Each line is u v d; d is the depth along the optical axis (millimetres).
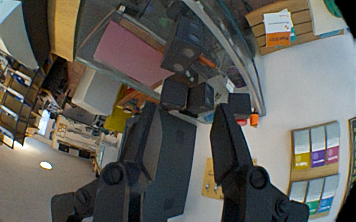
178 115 1298
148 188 642
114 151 1901
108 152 1827
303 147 338
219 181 54
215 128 68
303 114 400
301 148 348
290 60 514
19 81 720
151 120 60
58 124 3790
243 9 706
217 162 58
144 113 63
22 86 802
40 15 131
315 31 73
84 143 4422
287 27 378
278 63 598
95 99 1409
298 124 417
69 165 2618
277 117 546
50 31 234
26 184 648
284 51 557
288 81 520
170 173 772
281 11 314
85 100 1257
